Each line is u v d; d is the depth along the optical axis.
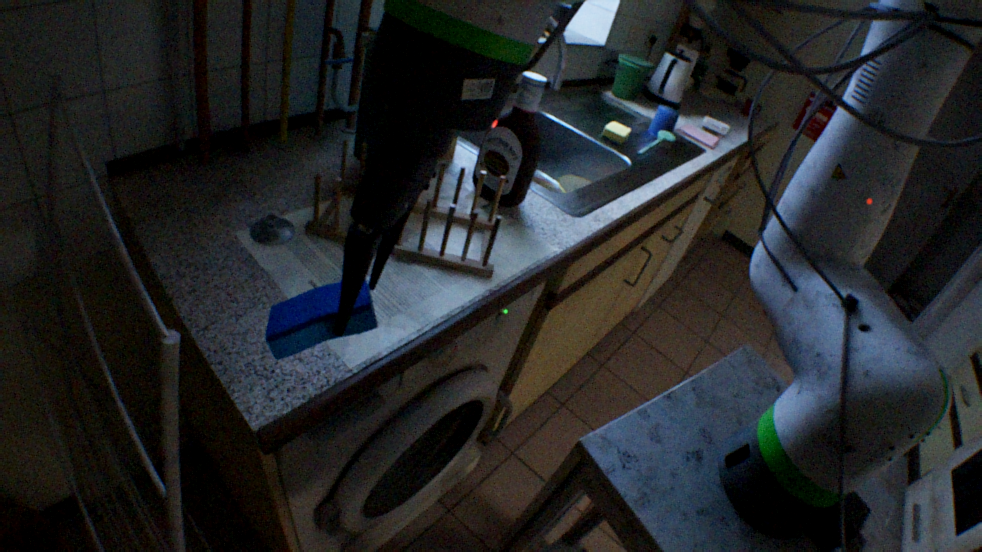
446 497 1.320
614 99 1.679
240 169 0.758
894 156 0.356
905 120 0.336
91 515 0.950
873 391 0.331
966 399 1.566
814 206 0.426
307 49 0.828
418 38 0.252
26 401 0.710
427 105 0.274
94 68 0.544
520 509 1.343
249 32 0.654
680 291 2.451
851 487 0.372
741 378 0.624
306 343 0.403
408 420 0.762
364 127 0.821
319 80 0.825
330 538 0.910
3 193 0.521
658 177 1.180
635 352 1.999
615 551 1.291
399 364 0.555
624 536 0.451
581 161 1.307
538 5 0.250
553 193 0.948
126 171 0.671
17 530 0.724
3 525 0.694
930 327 2.258
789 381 2.101
